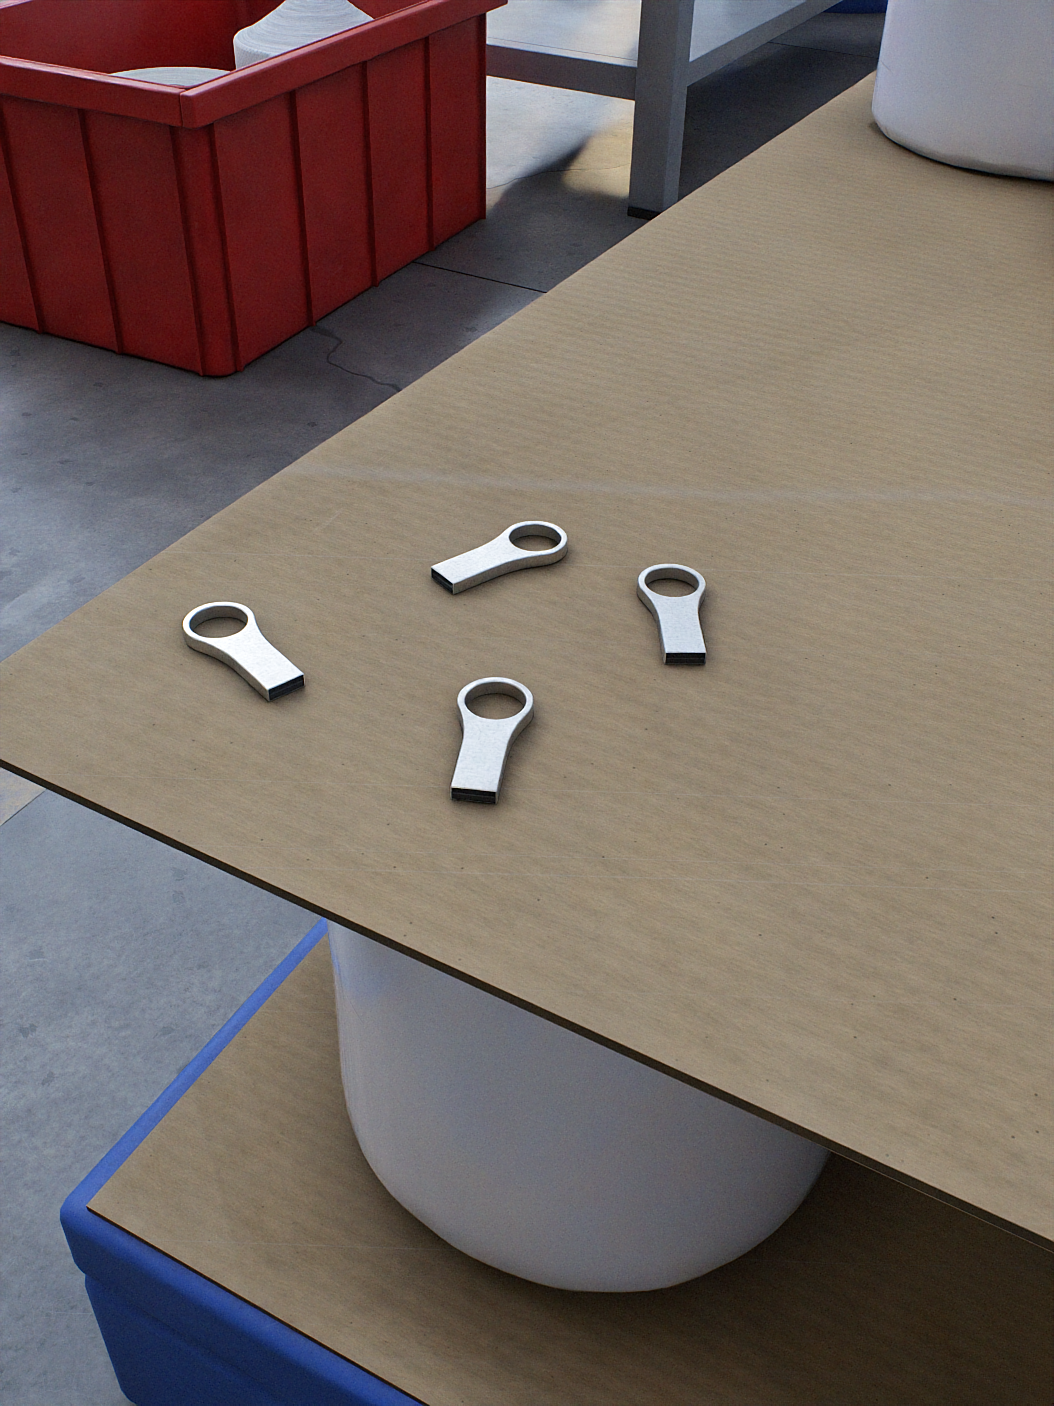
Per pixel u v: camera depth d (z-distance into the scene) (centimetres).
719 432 51.8
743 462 50.0
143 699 38.4
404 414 52.4
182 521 117.7
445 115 161.7
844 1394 45.6
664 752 37.1
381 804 35.3
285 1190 51.0
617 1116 41.0
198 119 121.5
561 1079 40.2
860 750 37.3
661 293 62.3
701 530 46.2
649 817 35.1
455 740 37.3
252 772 36.1
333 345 146.4
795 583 43.8
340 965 45.3
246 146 131.0
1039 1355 46.7
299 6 157.3
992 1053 29.6
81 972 78.7
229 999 77.4
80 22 155.0
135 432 130.1
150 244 133.3
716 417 52.8
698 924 32.3
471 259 166.7
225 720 37.8
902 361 57.2
